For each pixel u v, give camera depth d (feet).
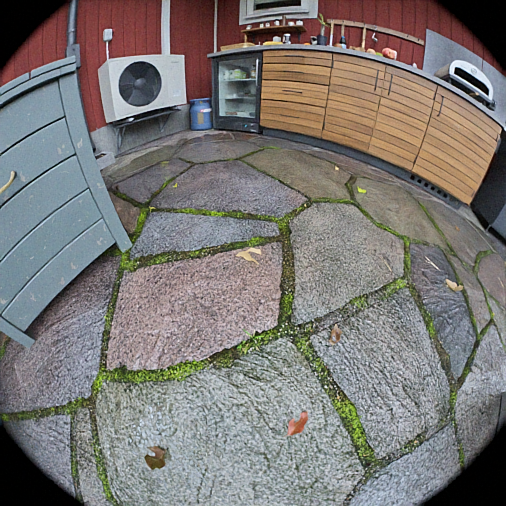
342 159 4.248
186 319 1.327
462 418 0.440
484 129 1.424
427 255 1.887
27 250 0.777
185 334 1.242
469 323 1.102
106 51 2.327
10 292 0.638
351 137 3.904
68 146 0.843
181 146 4.648
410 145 3.081
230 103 5.805
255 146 4.448
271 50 3.250
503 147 1.489
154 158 3.981
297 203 2.497
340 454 0.618
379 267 1.735
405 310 1.359
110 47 2.335
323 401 0.915
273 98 4.271
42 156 0.680
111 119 3.461
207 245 1.890
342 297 1.493
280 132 5.130
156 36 3.149
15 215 0.616
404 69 1.992
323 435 0.741
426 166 3.089
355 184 3.169
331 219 2.291
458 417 0.472
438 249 1.983
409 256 1.851
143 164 3.723
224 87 5.128
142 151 4.606
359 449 0.606
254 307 1.434
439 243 2.083
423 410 0.680
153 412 0.804
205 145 4.540
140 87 3.307
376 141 3.579
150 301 1.408
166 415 0.808
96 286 1.443
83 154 0.981
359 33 2.691
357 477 0.452
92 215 1.295
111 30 1.837
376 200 2.796
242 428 0.802
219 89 5.016
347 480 0.453
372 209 2.568
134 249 1.808
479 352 0.816
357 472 0.483
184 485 0.456
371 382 0.958
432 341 1.089
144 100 3.754
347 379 1.002
